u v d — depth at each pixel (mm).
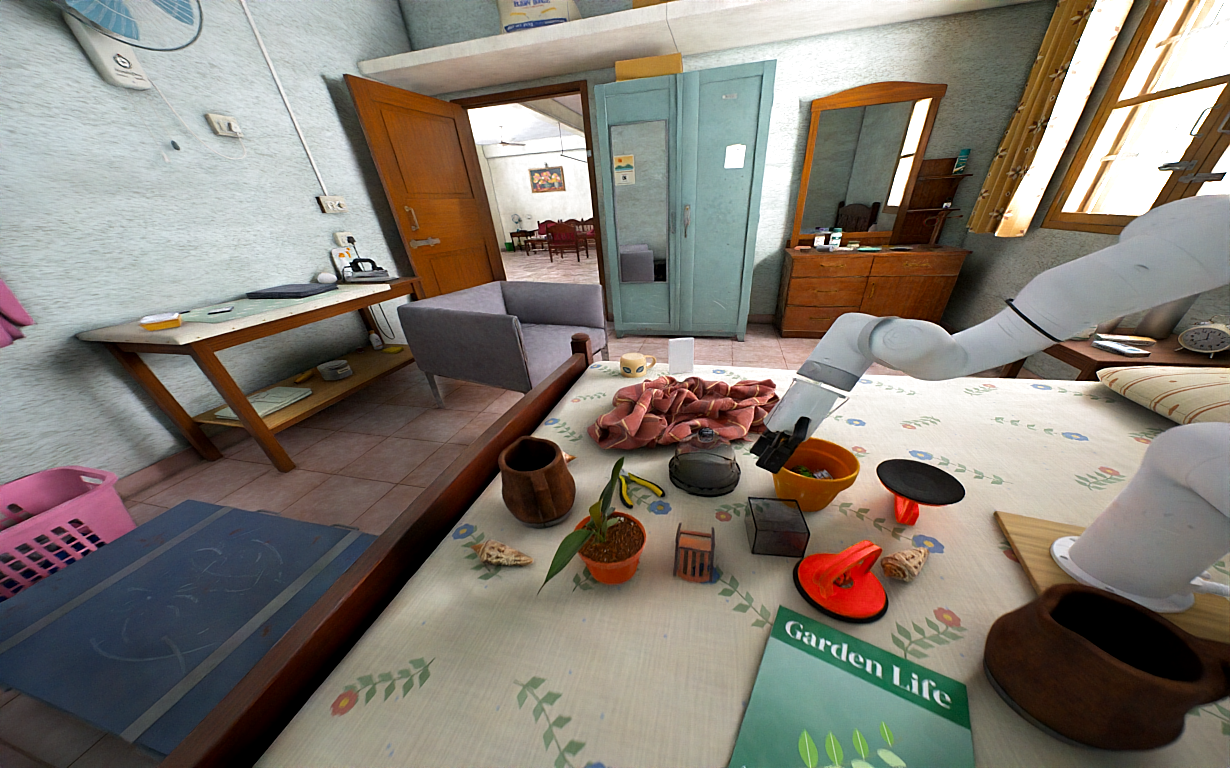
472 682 491
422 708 468
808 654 494
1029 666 399
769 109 2069
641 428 936
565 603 582
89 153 1421
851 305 2589
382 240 2658
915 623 526
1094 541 545
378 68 2370
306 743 443
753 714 440
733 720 438
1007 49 2097
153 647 726
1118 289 378
